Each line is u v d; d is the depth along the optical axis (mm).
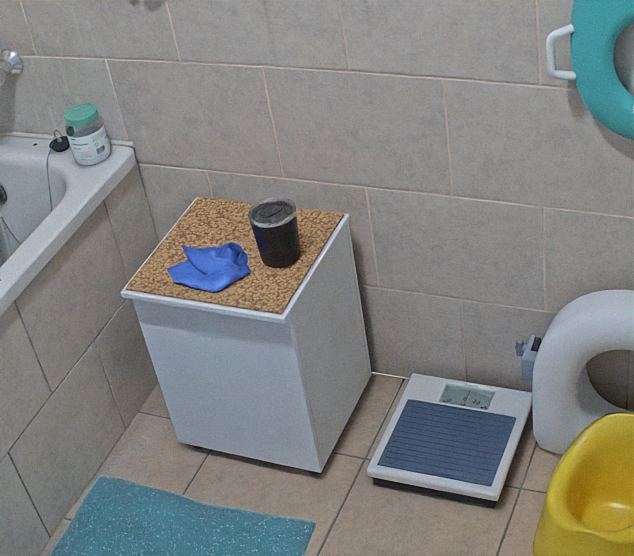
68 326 2159
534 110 1871
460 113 1934
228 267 2010
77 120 2179
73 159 2275
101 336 2275
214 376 2128
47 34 2184
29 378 2059
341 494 2184
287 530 2121
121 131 2279
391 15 1860
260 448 2221
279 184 2205
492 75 1859
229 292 1983
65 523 2217
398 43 1891
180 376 2170
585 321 1928
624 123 1766
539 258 2071
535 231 2035
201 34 2040
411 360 2382
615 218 1945
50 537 2191
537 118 1879
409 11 1842
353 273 2215
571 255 2037
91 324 2235
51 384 2129
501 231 2066
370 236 2201
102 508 2232
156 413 2445
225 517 2169
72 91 2259
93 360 2259
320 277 2053
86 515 2220
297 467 2215
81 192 2165
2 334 1965
